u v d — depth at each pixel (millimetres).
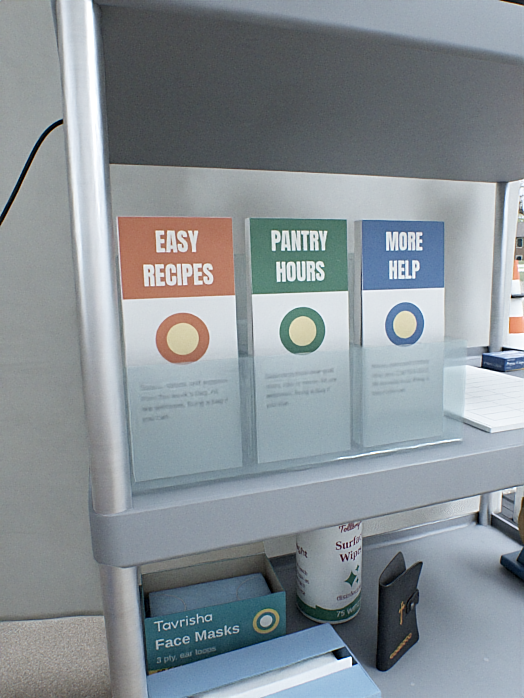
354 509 374
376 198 924
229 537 343
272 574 725
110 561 320
